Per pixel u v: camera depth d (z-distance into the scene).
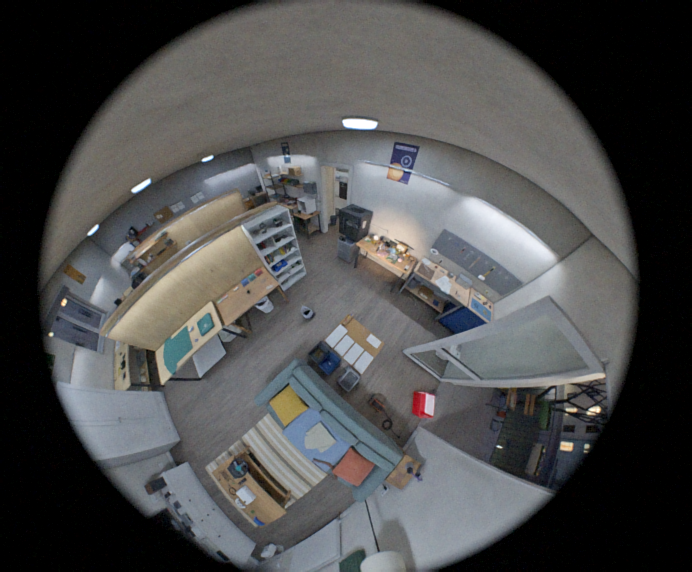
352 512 0.683
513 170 0.686
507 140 0.244
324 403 1.213
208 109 0.208
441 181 1.311
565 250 0.577
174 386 1.542
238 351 2.132
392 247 2.635
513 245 1.135
